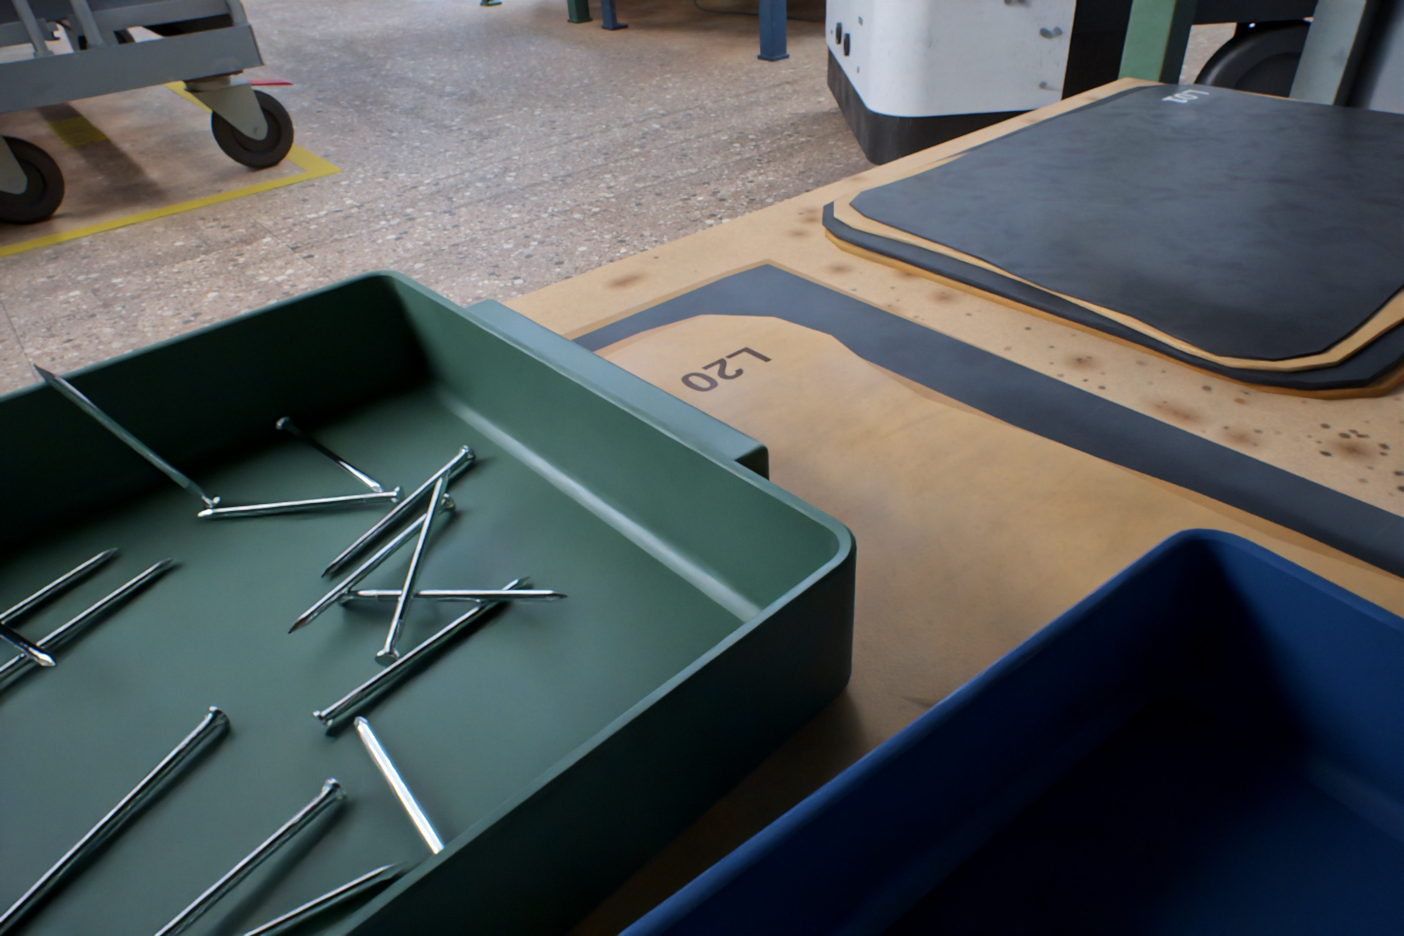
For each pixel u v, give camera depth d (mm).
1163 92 724
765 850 149
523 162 1368
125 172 1428
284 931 186
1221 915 182
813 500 304
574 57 1975
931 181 579
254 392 341
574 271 1022
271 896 195
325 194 1290
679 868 200
